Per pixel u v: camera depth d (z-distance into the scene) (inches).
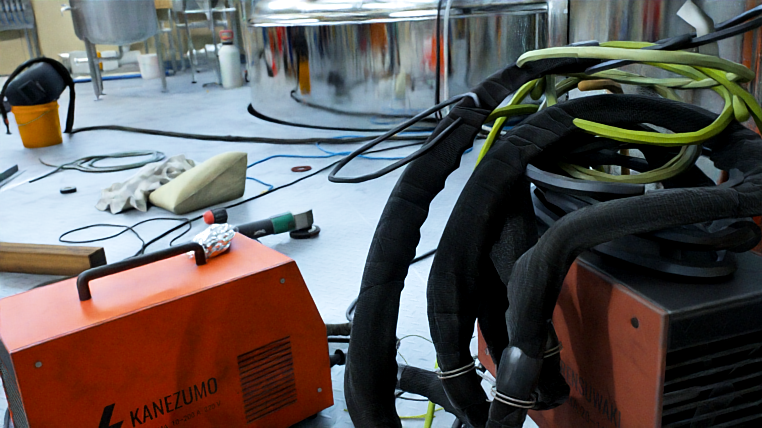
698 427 22.58
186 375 42.95
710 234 20.95
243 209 103.42
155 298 41.67
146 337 40.75
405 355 58.90
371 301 24.47
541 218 27.13
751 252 23.47
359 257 81.55
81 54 316.43
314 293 72.42
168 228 96.81
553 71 26.41
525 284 21.54
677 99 26.78
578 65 26.52
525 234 24.09
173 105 217.38
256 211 102.02
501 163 24.45
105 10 229.22
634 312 20.86
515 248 23.67
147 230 96.53
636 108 24.67
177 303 41.57
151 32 241.82
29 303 42.13
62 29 321.19
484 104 25.89
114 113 208.53
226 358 44.54
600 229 20.35
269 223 87.16
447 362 23.52
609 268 22.87
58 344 37.59
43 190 122.29
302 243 87.44
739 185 20.83
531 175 23.81
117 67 322.23
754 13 24.35
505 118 29.97
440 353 23.77
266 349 46.38
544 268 21.26
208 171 104.73
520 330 21.18
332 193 108.80
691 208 19.62
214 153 143.55
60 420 38.50
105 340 39.21
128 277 45.22
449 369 23.50
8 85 158.80
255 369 46.07
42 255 81.44
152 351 41.17
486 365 32.92
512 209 24.57
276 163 131.22
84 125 189.93
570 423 25.78
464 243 24.19
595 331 23.14
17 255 82.52
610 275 22.33
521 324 21.13
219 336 43.88
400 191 25.18
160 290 42.81
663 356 19.99
